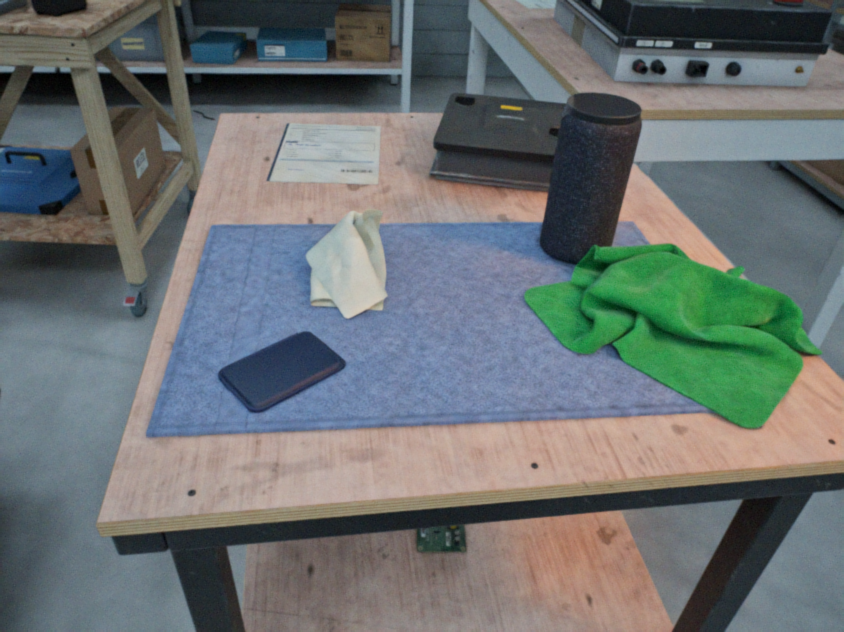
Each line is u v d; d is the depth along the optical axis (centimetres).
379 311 63.3
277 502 45.4
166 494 45.5
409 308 63.9
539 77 138.1
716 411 54.0
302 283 66.5
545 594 88.0
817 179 272.2
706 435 52.6
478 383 55.6
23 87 216.6
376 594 86.8
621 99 65.8
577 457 50.0
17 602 120.2
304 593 86.5
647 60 120.7
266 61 324.8
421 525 49.0
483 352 59.0
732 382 56.9
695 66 121.5
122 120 195.5
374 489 46.7
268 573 88.5
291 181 86.0
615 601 87.6
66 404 161.0
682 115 112.1
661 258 64.2
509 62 159.5
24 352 175.6
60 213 188.9
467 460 49.3
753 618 124.5
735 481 50.6
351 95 356.1
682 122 113.3
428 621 84.2
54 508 136.8
